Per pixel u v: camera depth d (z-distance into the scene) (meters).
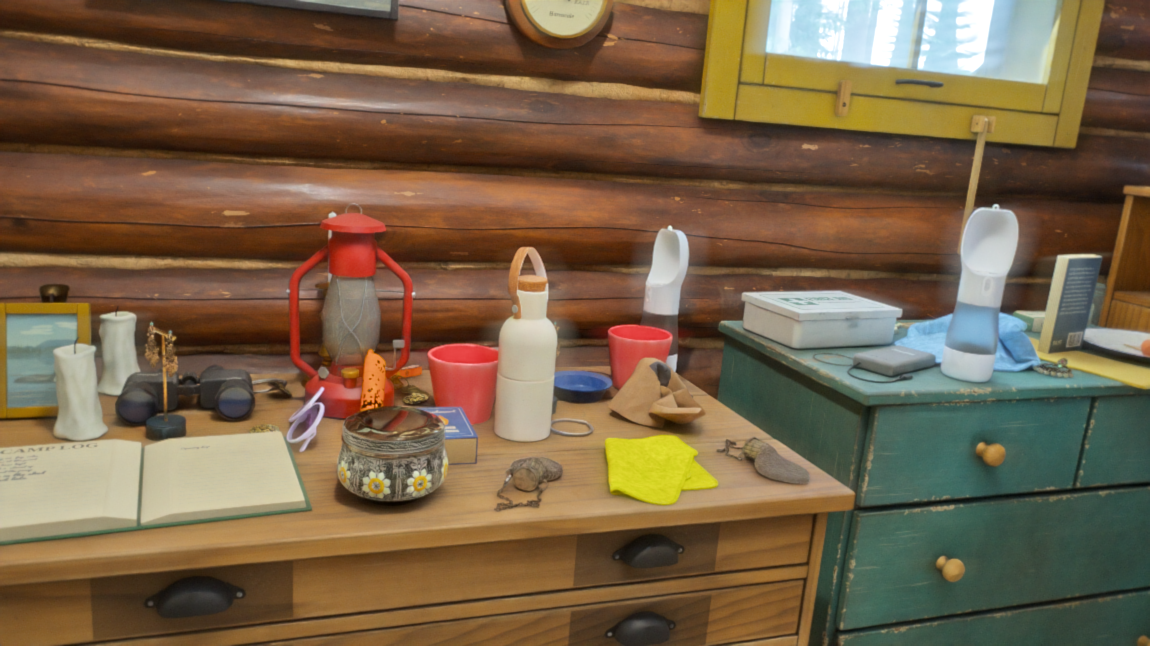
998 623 1.451
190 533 0.880
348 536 0.905
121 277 1.350
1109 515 1.476
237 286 1.399
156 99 1.286
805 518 1.130
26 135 1.267
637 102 1.566
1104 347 1.572
